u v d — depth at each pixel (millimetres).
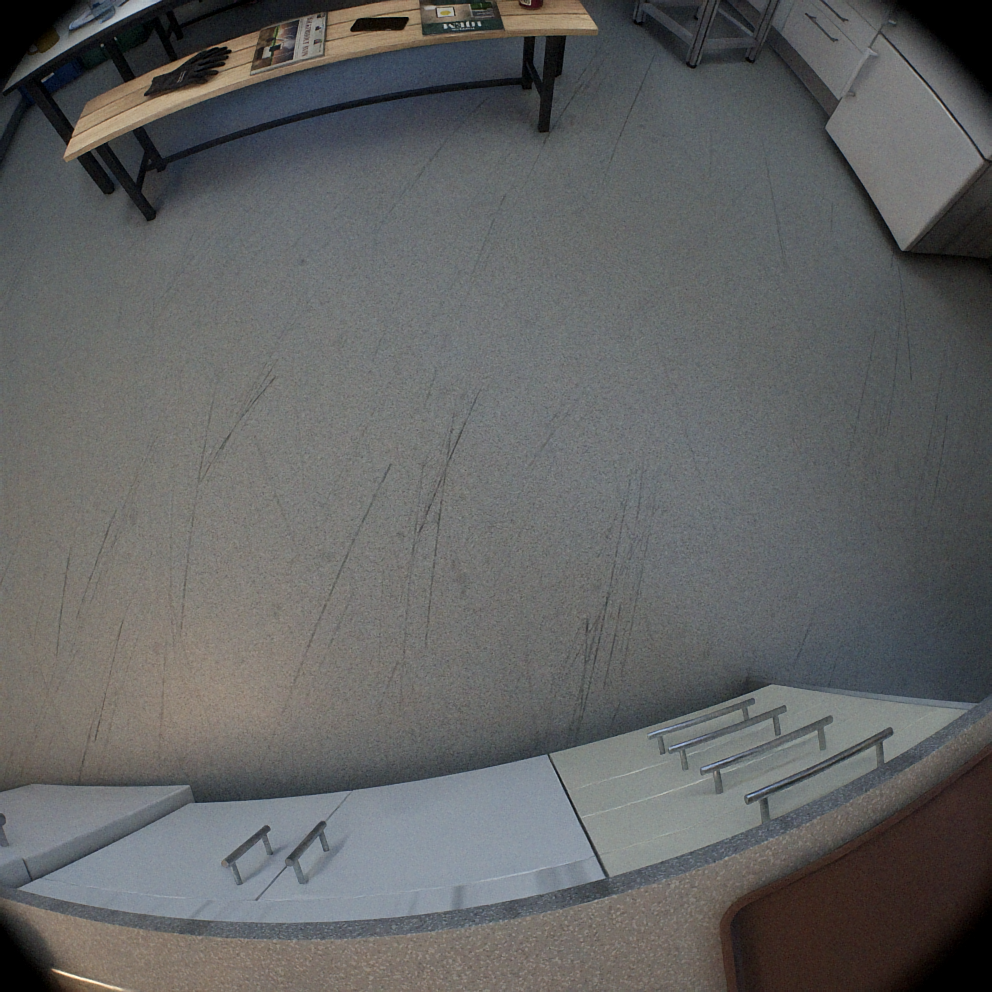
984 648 1296
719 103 1668
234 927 404
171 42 1819
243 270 1512
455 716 1291
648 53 1723
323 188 1567
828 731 715
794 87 1721
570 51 1712
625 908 391
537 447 1408
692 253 1521
